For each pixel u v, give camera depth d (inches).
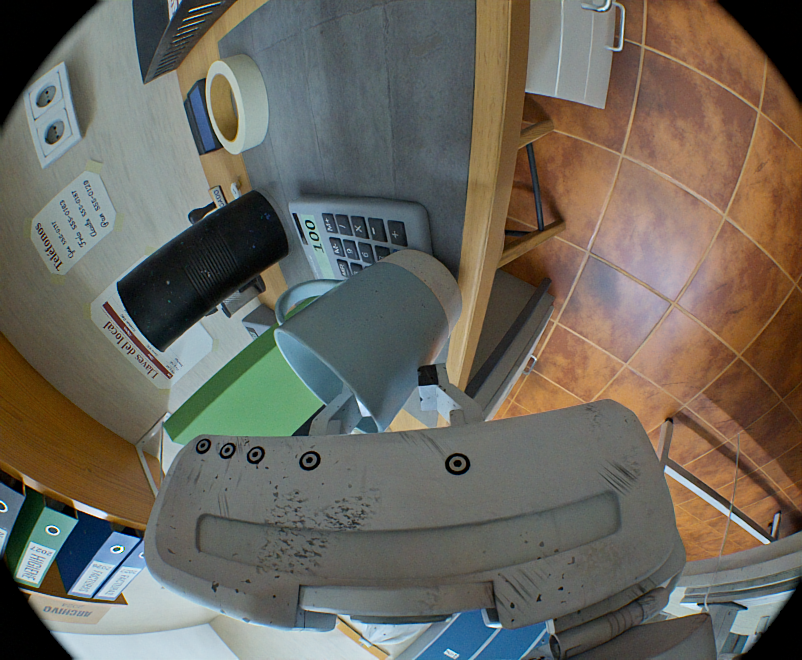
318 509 3.09
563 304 37.50
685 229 19.04
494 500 2.99
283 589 2.15
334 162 7.18
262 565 2.50
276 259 12.42
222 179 13.72
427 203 6.27
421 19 2.95
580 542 2.38
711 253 17.79
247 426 12.49
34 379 7.72
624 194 22.30
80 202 8.26
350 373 4.53
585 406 3.88
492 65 3.18
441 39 3.16
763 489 18.22
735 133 8.17
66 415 10.40
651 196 20.09
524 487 3.05
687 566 11.54
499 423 3.92
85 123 5.47
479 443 3.67
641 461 2.87
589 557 2.13
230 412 10.17
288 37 4.39
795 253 7.91
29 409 6.13
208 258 9.43
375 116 5.30
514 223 34.78
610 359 36.73
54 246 7.64
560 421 3.73
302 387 15.47
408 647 48.99
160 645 22.09
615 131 18.40
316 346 4.52
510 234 29.53
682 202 17.67
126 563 9.96
